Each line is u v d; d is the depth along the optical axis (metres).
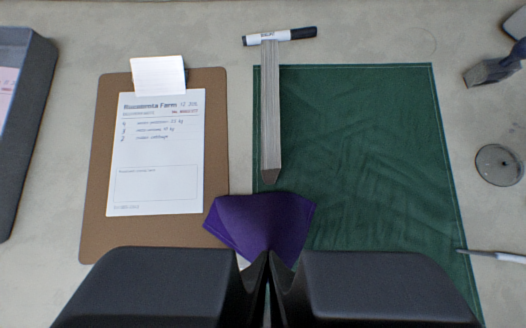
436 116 0.403
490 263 0.350
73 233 0.364
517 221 0.364
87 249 0.355
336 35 0.443
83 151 0.394
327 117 0.404
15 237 0.363
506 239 0.358
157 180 0.376
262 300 0.100
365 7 0.457
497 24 0.444
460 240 0.357
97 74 0.427
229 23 0.450
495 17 0.448
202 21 0.452
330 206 0.369
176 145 0.390
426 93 0.413
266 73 0.303
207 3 0.462
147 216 0.366
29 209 0.373
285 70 0.425
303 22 0.450
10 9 0.460
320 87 0.417
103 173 0.382
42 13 0.458
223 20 0.452
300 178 0.380
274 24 0.449
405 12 0.453
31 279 0.349
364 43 0.438
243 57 0.433
